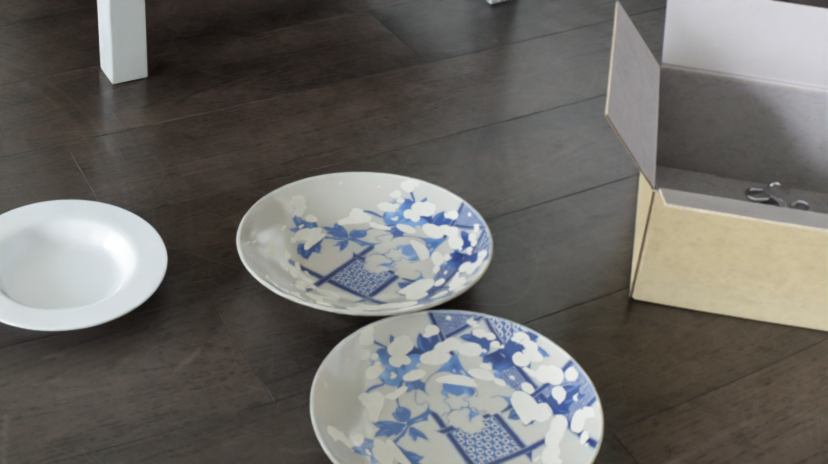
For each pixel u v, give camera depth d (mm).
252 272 1458
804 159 1546
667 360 1328
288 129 1814
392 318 1377
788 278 1321
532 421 1257
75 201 1637
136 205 1680
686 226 1352
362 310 1408
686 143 1614
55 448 1308
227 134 1815
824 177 1543
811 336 1324
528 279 1479
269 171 1726
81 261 1573
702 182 1601
